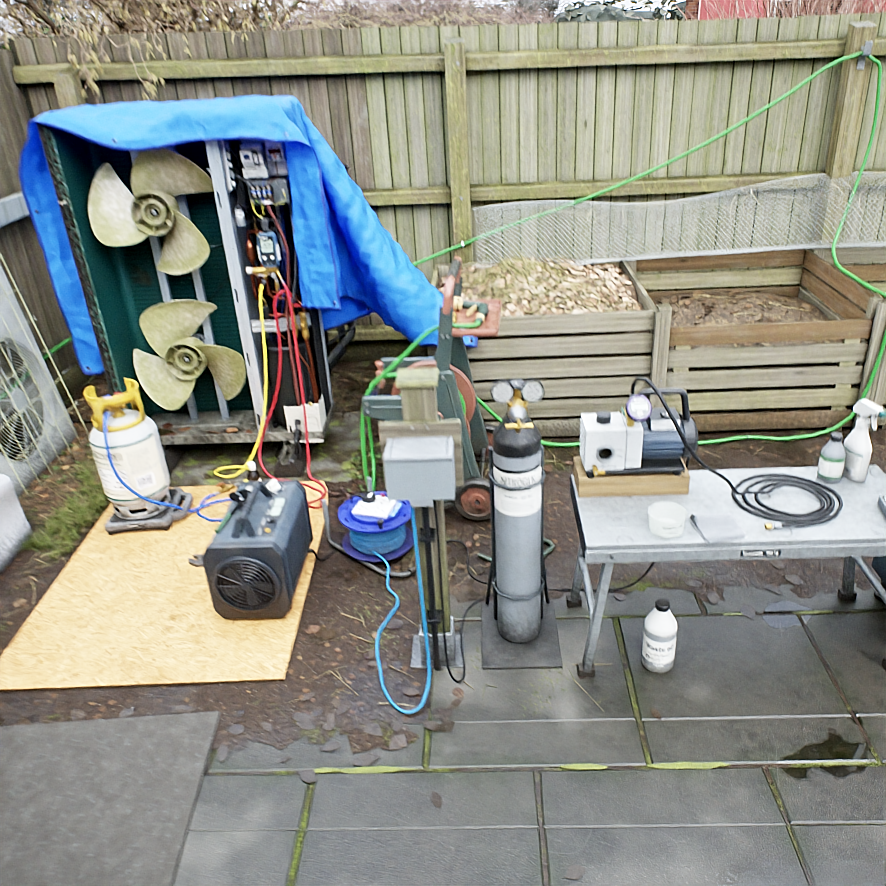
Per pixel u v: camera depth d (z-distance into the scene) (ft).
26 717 7.807
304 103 13.677
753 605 8.742
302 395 11.439
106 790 6.961
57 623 9.019
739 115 13.591
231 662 8.307
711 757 6.985
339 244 11.846
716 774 6.823
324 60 13.216
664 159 13.949
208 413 12.828
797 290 14.383
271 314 11.288
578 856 6.217
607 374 11.929
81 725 7.646
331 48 13.271
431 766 7.051
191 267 11.089
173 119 9.899
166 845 6.452
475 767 7.026
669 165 14.011
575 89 13.460
